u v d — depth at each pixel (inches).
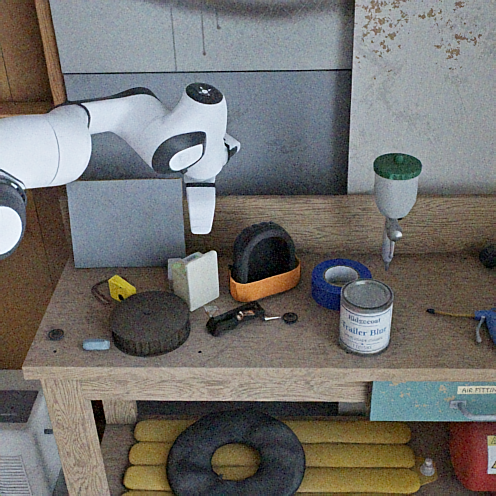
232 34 68.41
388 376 61.27
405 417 64.31
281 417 87.69
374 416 64.39
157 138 51.13
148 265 73.58
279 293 69.62
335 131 73.35
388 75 68.08
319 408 94.13
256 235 65.19
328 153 74.68
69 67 70.72
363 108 69.79
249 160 75.43
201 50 69.34
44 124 44.06
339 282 70.70
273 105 72.10
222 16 67.55
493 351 62.19
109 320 64.23
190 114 51.61
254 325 65.86
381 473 79.60
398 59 67.29
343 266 69.61
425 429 85.53
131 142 52.92
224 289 70.38
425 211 71.69
